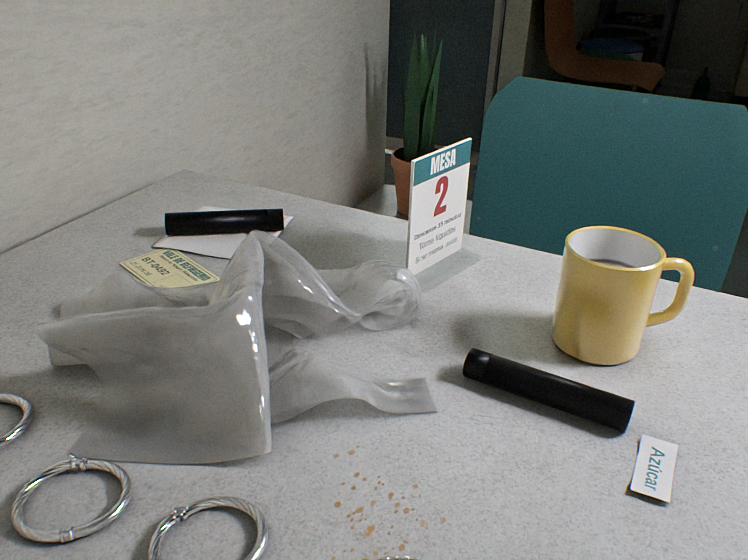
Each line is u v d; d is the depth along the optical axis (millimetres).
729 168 1050
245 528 431
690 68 4422
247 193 890
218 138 1098
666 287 707
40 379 553
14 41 741
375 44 1521
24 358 576
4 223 783
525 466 483
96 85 854
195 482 463
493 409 535
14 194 786
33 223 818
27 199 803
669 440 510
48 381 551
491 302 672
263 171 1238
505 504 453
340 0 1339
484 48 2794
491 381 548
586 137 1132
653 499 460
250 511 434
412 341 612
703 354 606
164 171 1003
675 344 618
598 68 2882
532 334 626
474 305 667
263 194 889
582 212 1171
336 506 447
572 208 1175
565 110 1134
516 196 1206
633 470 482
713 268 1100
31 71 768
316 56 1308
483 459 488
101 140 882
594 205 1159
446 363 585
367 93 1543
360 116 1538
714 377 577
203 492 455
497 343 612
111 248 750
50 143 813
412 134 1460
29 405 516
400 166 1474
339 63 1395
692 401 549
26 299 656
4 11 723
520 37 2709
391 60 2990
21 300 654
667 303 679
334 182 1500
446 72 2908
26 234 813
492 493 461
